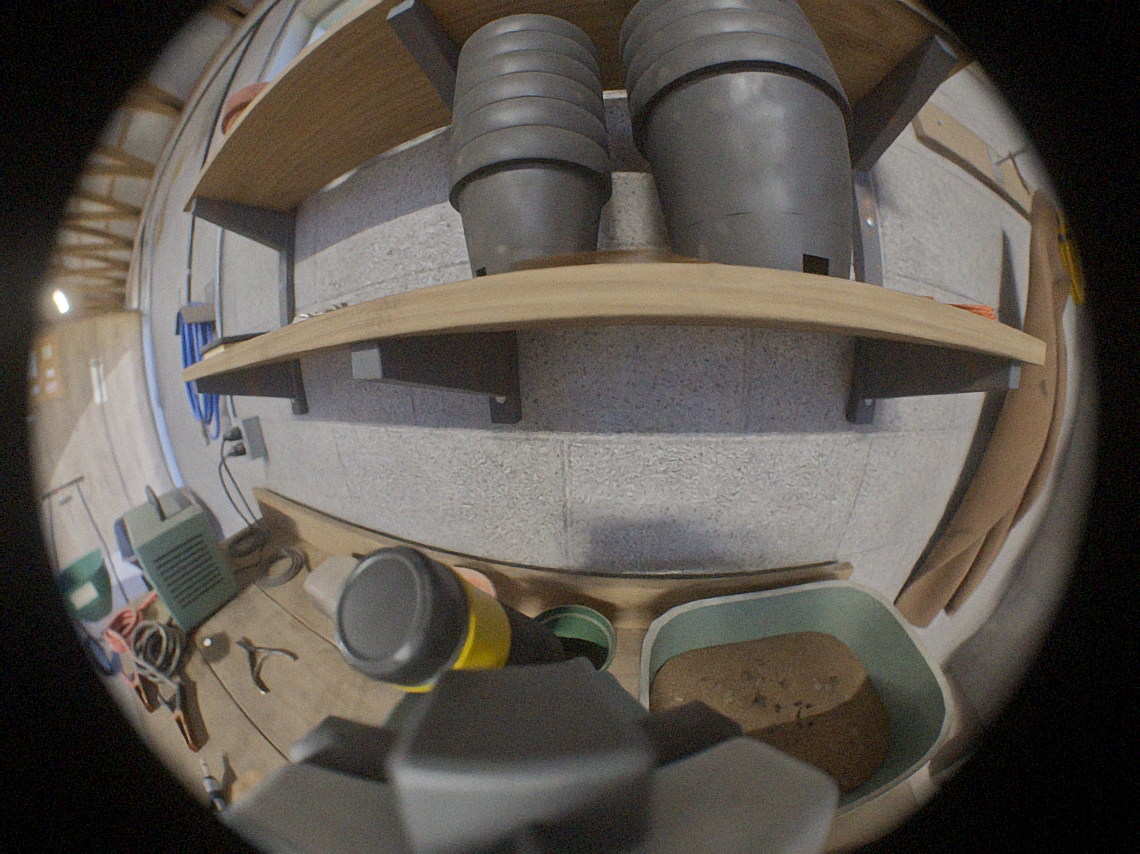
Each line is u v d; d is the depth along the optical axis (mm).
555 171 129
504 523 391
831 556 309
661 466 328
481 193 135
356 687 225
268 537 437
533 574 366
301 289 376
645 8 79
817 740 105
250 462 558
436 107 215
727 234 120
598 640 293
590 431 334
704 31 68
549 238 142
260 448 491
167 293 608
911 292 204
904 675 98
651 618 340
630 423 323
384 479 422
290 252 352
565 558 386
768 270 85
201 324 429
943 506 240
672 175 134
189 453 826
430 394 364
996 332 51
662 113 116
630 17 92
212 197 180
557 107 113
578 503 360
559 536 378
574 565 386
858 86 97
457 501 398
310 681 207
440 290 110
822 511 297
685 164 121
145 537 143
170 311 612
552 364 324
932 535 255
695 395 302
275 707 146
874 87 85
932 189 147
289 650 239
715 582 319
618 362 310
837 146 78
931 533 255
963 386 101
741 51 65
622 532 358
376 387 381
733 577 320
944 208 147
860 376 237
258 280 399
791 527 311
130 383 911
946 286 180
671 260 103
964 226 138
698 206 127
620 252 94
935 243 171
